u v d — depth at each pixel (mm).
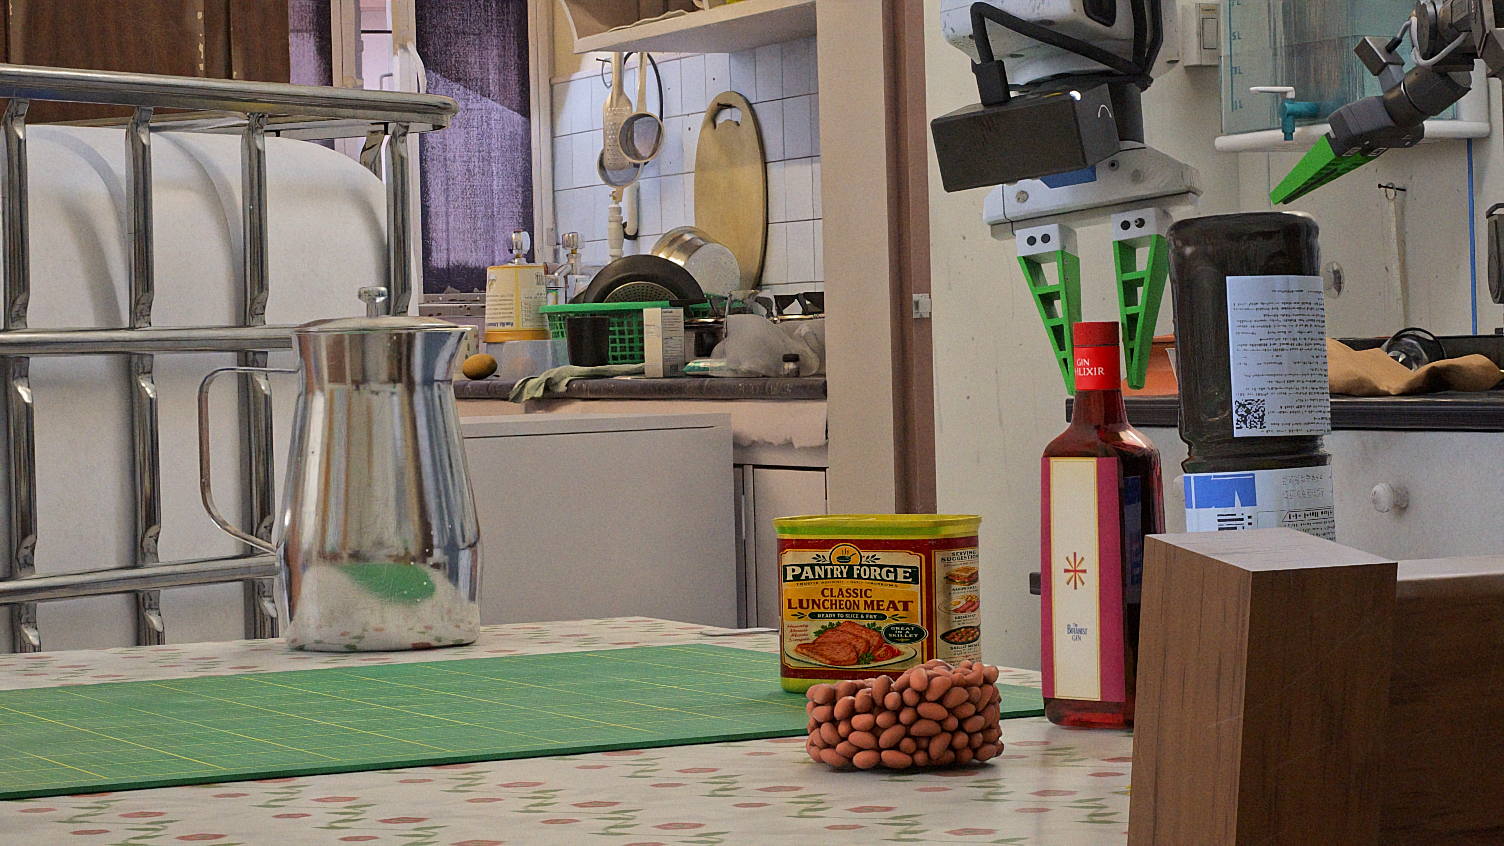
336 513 2115
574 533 5194
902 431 4966
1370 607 669
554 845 1264
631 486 5259
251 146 3390
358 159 7215
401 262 3578
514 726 1641
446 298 7231
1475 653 691
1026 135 1538
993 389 5002
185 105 3298
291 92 3411
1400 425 3742
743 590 5427
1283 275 1496
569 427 5188
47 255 3206
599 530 5222
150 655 2135
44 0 4298
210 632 3361
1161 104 5113
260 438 3396
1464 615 689
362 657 2081
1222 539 687
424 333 2132
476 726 1646
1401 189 4803
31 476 3128
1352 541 3874
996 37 1573
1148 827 690
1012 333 5014
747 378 5387
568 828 1309
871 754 1444
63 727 1690
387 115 3551
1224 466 1500
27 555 3136
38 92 3135
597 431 5235
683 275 6442
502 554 5113
